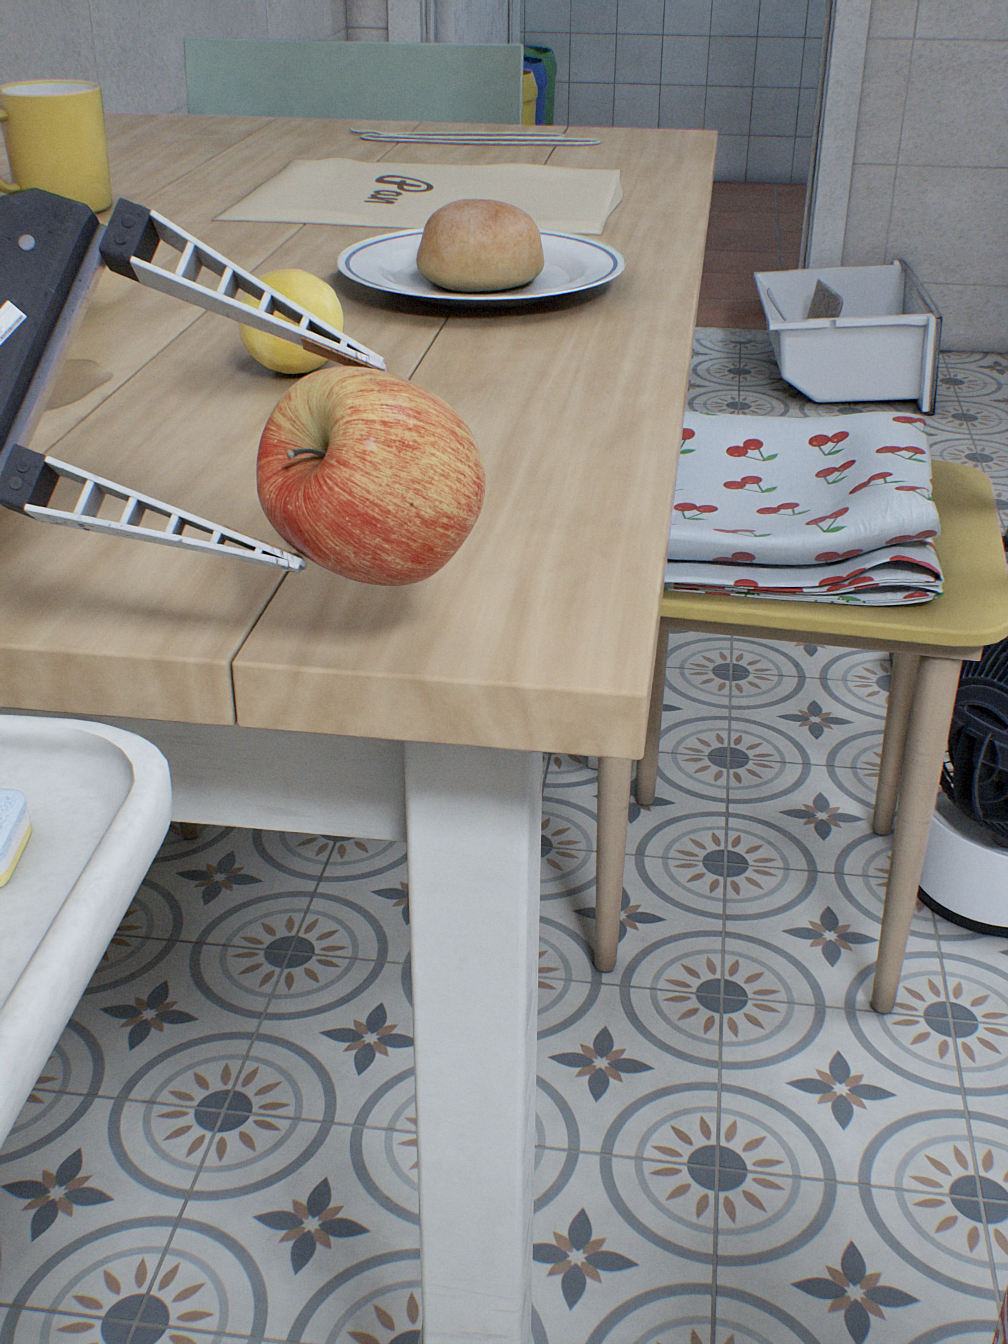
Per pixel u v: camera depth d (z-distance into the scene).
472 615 0.607
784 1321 1.185
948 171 3.214
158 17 2.195
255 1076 1.414
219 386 0.855
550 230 1.112
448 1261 0.794
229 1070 1.421
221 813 0.697
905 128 3.185
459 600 0.619
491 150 1.487
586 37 4.866
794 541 1.259
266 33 2.701
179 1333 1.173
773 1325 1.181
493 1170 0.756
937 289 3.336
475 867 0.665
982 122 3.158
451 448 0.519
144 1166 1.319
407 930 1.602
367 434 0.500
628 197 1.299
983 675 1.528
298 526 0.514
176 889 1.662
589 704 0.558
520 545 0.667
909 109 3.166
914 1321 1.185
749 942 1.587
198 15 2.356
